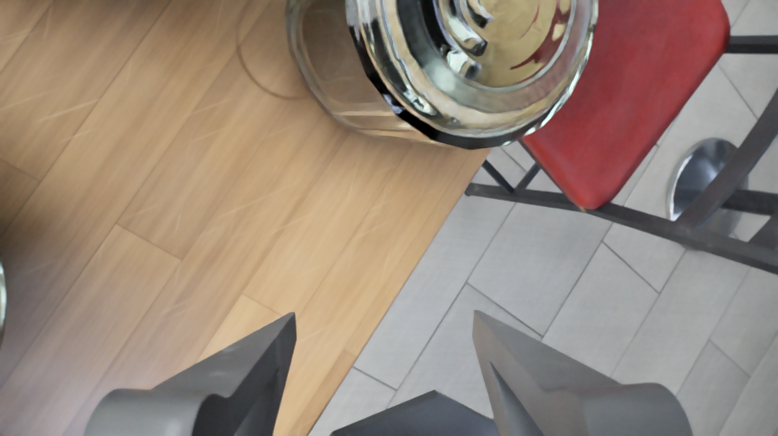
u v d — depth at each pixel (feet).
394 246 1.255
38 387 1.005
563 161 2.609
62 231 0.975
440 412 1.356
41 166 0.944
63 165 0.958
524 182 3.555
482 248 4.338
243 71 1.052
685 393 5.739
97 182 0.984
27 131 0.927
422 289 4.178
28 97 0.919
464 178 1.299
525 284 4.586
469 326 4.423
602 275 4.932
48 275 0.979
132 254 1.029
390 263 1.258
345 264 1.213
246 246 1.115
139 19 0.965
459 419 1.384
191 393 0.342
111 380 1.055
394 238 1.251
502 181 3.482
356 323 1.250
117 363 1.054
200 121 1.036
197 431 0.325
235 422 0.390
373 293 1.254
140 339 1.063
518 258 4.505
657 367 5.477
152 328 1.068
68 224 0.977
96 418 0.321
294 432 1.236
